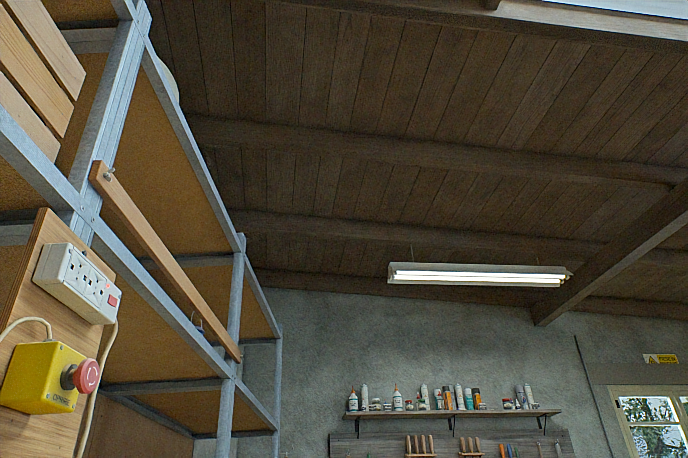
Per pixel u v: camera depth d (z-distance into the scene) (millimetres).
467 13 1840
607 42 1935
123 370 1439
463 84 2304
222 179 2973
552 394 3781
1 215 736
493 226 3347
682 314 4261
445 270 3133
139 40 985
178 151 1309
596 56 2157
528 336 4020
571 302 3649
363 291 3973
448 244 3309
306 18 2030
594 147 2653
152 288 974
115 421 1627
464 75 2260
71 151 1293
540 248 3392
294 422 3423
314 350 3718
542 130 2552
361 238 3255
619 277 3945
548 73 2240
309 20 2037
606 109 2419
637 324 4219
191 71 2279
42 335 609
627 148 2654
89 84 1106
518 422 3630
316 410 3485
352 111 2482
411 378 3701
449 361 3813
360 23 2043
